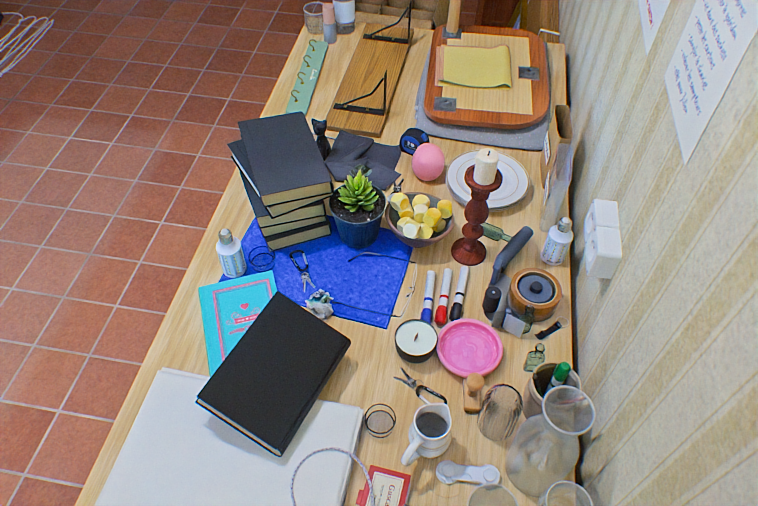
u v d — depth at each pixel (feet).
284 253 4.261
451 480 3.281
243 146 4.279
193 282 4.114
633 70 3.598
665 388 2.433
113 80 9.702
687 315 2.325
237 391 3.252
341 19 5.894
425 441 3.166
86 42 10.370
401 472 3.322
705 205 2.309
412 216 4.271
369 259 4.234
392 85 5.429
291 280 4.114
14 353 6.594
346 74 5.526
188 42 10.402
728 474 1.856
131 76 9.774
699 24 2.633
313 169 3.956
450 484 3.284
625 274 3.174
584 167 4.562
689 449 2.143
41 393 6.303
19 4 11.123
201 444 3.308
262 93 9.529
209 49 10.276
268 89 9.595
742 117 2.111
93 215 7.873
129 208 7.957
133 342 6.695
